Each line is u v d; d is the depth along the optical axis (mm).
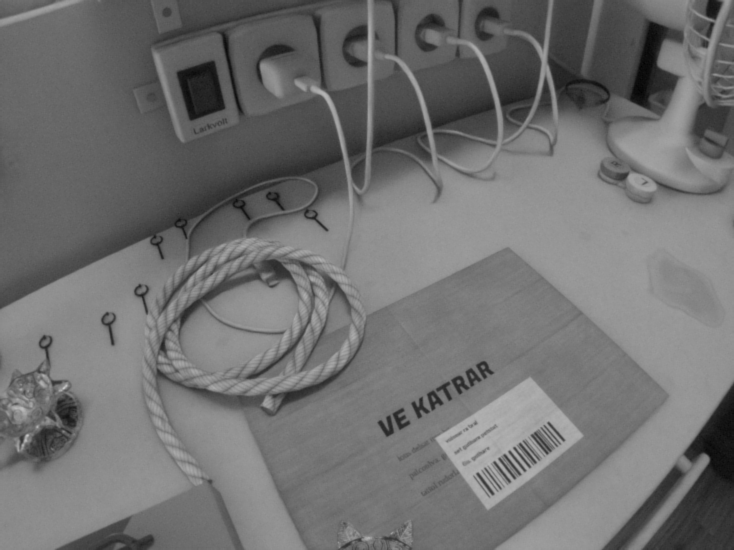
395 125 499
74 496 213
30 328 307
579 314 294
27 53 246
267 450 235
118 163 344
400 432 241
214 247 346
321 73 381
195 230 386
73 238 356
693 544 728
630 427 230
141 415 255
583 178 424
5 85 249
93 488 218
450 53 436
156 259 360
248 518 211
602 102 514
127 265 356
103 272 352
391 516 207
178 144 368
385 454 232
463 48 441
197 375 252
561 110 542
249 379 269
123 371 279
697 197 400
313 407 254
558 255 344
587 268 332
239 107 361
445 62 441
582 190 408
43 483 217
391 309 306
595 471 218
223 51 312
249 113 358
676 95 399
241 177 428
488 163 408
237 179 426
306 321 294
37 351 291
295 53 329
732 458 771
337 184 426
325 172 443
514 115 528
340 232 374
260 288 331
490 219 379
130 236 393
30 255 337
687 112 397
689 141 412
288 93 323
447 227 373
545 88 611
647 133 436
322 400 257
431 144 353
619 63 592
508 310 300
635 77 599
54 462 228
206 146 385
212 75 317
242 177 428
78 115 298
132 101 320
